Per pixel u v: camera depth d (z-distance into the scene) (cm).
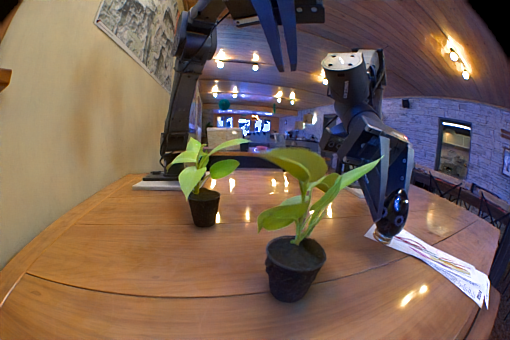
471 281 11.0
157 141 125.6
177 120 42.7
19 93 11.5
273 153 7.4
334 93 22.0
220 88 551.8
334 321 13.0
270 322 13.5
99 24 26.8
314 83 413.1
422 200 51.7
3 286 7.3
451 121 190.0
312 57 258.5
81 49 25.6
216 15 24.3
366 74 19.5
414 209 41.2
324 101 601.7
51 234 20.9
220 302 15.4
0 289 6.5
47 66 16.4
